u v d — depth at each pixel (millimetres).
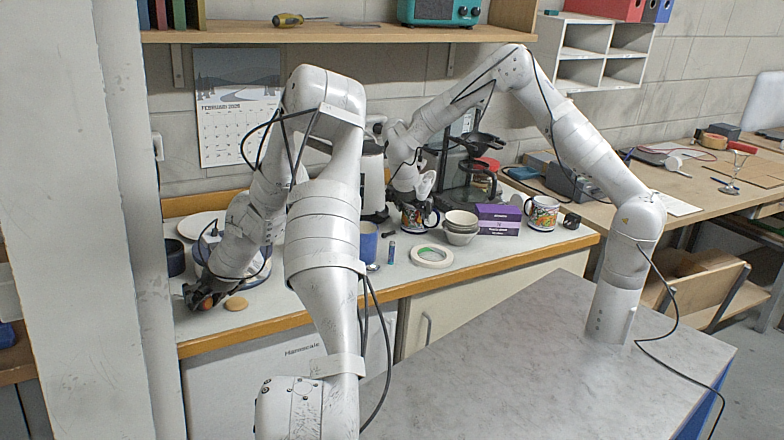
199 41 1253
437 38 1582
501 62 1178
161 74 1461
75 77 748
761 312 2943
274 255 1476
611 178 1183
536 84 1231
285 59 1620
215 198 1667
